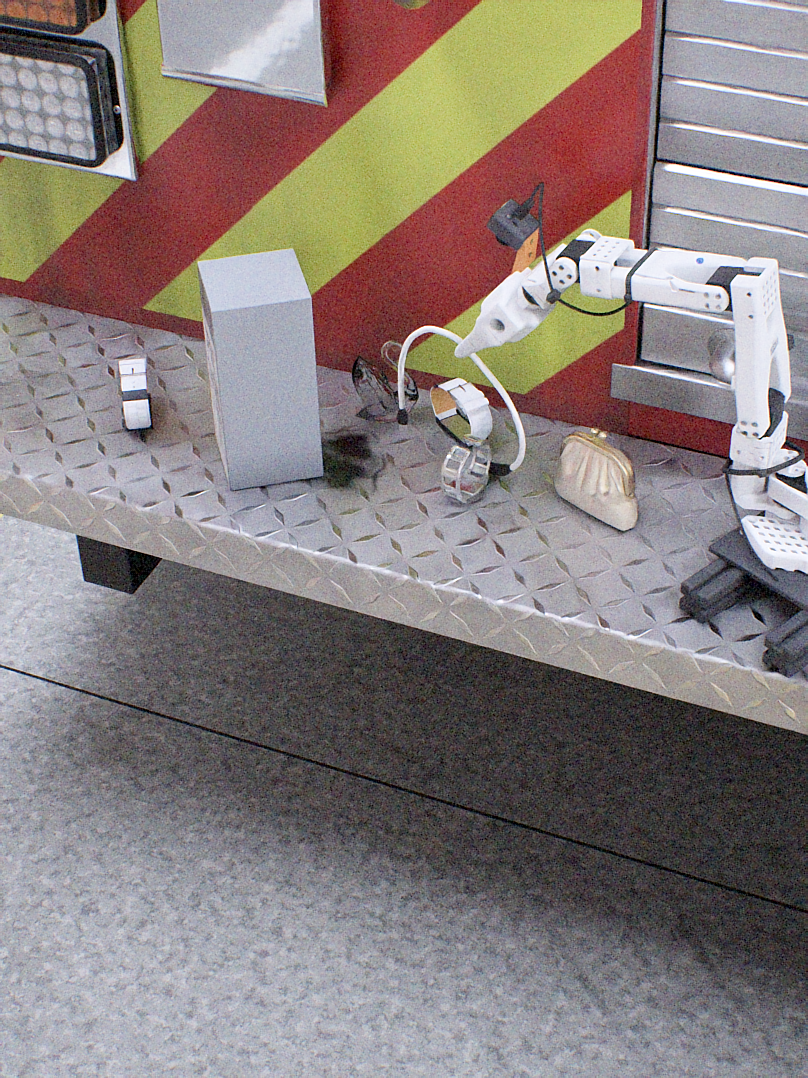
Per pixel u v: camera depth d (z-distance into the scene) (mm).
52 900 2125
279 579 1750
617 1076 1926
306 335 1694
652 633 1615
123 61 1803
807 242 1654
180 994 2020
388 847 2175
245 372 1703
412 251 1812
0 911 2115
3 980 2040
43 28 1785
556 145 1677
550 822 2198
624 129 1639
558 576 1677
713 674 1599
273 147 1805
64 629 2482
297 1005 2005
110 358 1966
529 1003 2000
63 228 1980
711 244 1695
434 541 1719
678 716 2328
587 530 1726
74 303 2040
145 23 1779
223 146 1829
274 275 1700
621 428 1837
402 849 2172
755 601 1644
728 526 1725
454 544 1715
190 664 2423
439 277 1818
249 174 1837
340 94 1738
